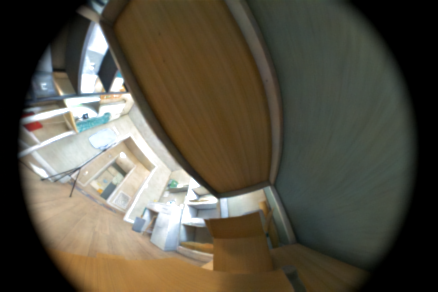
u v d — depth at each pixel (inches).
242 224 8.17
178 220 34.15
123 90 25.81
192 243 24.26
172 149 16.18
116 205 40.43
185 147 17.65
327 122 3.11
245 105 12.45
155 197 70.40
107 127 32.02
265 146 17.66
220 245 6.99
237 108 12.85
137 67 5.65
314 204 5.32
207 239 29.86
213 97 11.71
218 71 8.91
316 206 4.85
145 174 111.78
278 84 7.33
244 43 5.35
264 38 3.28
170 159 102.92
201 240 29.77
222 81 10.01
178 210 38.79
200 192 58.92
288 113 8.76
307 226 5.50
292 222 10.77
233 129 15.30
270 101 10.70
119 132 46.01
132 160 92.54
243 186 28.57
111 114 30.07
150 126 11.47
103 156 42.92
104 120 24.42
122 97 30.69
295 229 8.83
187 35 4.17
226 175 23.78
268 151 18.58
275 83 7.34
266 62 5.69
